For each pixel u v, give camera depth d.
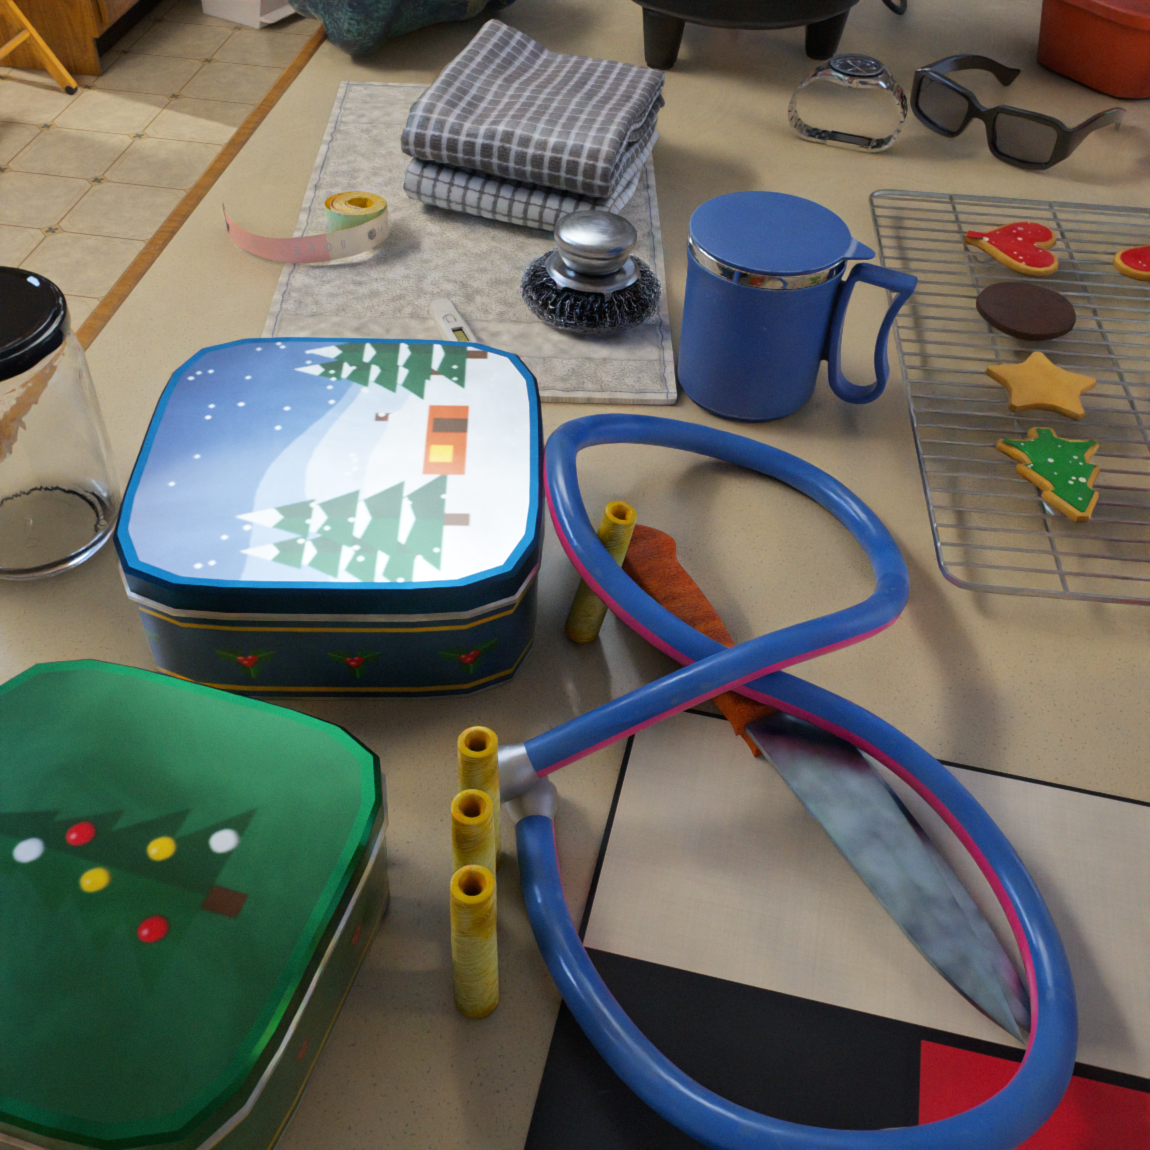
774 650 0.489
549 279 0.747
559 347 0.737
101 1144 0.343
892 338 0.765
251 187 0.873
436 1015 0.441
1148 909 0.482
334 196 0.822
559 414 0.697
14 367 0.504
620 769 0.520
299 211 0.851
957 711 0.551
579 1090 0.423
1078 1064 0.436
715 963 0.458
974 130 0.985
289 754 0.440
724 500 0.649
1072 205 0.867
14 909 0.393
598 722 0.476
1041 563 0.623
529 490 0.541
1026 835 0.504
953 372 0.741
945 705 0.554
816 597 0.600
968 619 0.593
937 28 1.139
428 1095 0.420
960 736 0.541
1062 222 0.881
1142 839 0.505
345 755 0.441
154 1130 0.346
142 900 0.397
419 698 0.542
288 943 0.388
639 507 0.642
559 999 0.447
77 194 2.701
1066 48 1.048
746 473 0.666
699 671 0.481
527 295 0.750
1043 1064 0.403
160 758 0.437
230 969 0.381
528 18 1.119
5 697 0.454
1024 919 0.457
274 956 0.385
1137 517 0.652
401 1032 0.436
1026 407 0.680
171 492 0.531
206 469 0.543
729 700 0.514
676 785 0.516
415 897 0.474
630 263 0.756
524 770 0.474
